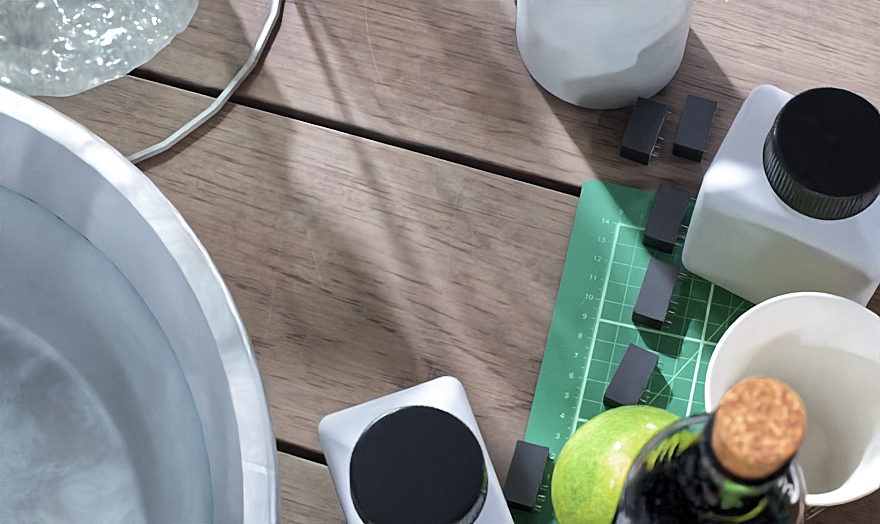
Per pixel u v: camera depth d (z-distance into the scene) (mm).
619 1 733
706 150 822
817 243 697
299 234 813
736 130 717
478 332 792
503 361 787
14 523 664
